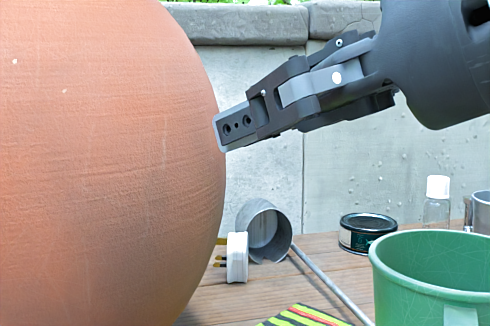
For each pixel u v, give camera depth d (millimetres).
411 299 331
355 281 654
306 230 928
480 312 313
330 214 936
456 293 312
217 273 677
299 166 908
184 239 383
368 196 952
